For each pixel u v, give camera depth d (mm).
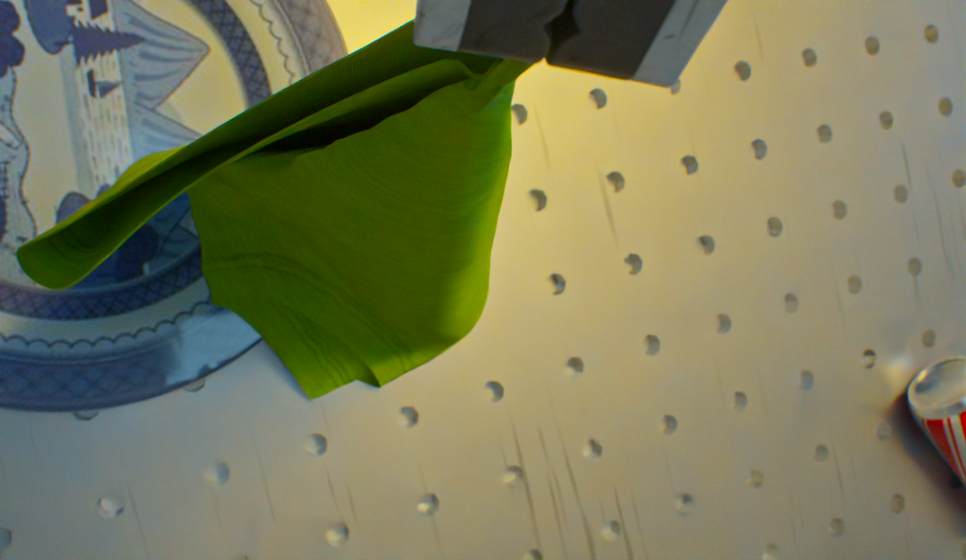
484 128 130
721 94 530
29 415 411
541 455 492
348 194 191
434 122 129
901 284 572
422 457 471
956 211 587
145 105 419
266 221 416
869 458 564
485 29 90
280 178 220
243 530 442
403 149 145
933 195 581
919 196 577
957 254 587
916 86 576
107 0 414
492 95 112
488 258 321
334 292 431
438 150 138
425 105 129
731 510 531
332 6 456
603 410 505
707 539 526
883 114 576
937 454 581
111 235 310
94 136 412
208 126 428
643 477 513
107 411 422
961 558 587
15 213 401
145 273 419
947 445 541
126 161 416
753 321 536
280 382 448
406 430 468
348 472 458
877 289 566
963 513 588
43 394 393
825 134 561
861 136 562
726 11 531
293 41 430
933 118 581
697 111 525
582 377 500
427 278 266
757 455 537
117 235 294
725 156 531
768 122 540
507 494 486
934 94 581
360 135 157
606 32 90
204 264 419
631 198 511
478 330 481
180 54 424
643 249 513
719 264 529
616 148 508
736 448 532
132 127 417
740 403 541
